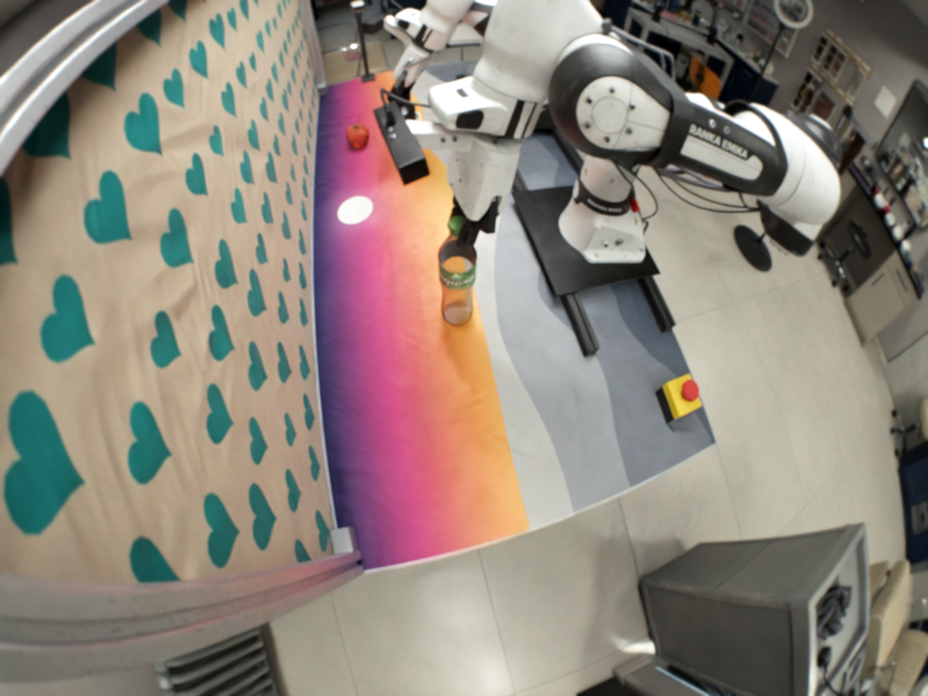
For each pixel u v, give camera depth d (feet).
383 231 2.700
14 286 0.242
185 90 0.842
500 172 1.284
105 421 0.478
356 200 2.855
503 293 2.463
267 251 1.683
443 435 2.069
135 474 0.538
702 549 3.271
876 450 3.863
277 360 1.608
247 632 2.674
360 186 2.929
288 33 2.305
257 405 1.293
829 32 3.065
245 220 1.425
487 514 1.883
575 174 3.015
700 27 6.798
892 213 3.512
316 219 2.776
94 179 0.460
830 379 4.683
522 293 2.464
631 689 2.689
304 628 3.424
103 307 0.515
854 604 0.950
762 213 1.282
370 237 2.677
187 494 0.715
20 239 0.249
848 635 0.841
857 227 4.632
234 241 1.291
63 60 0.204
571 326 2.361
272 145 1.888
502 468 1.989
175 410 0.755
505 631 3.489
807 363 4.849
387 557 1.779
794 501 3.811
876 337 4.916
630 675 2.879
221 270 1.154
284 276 1.914
